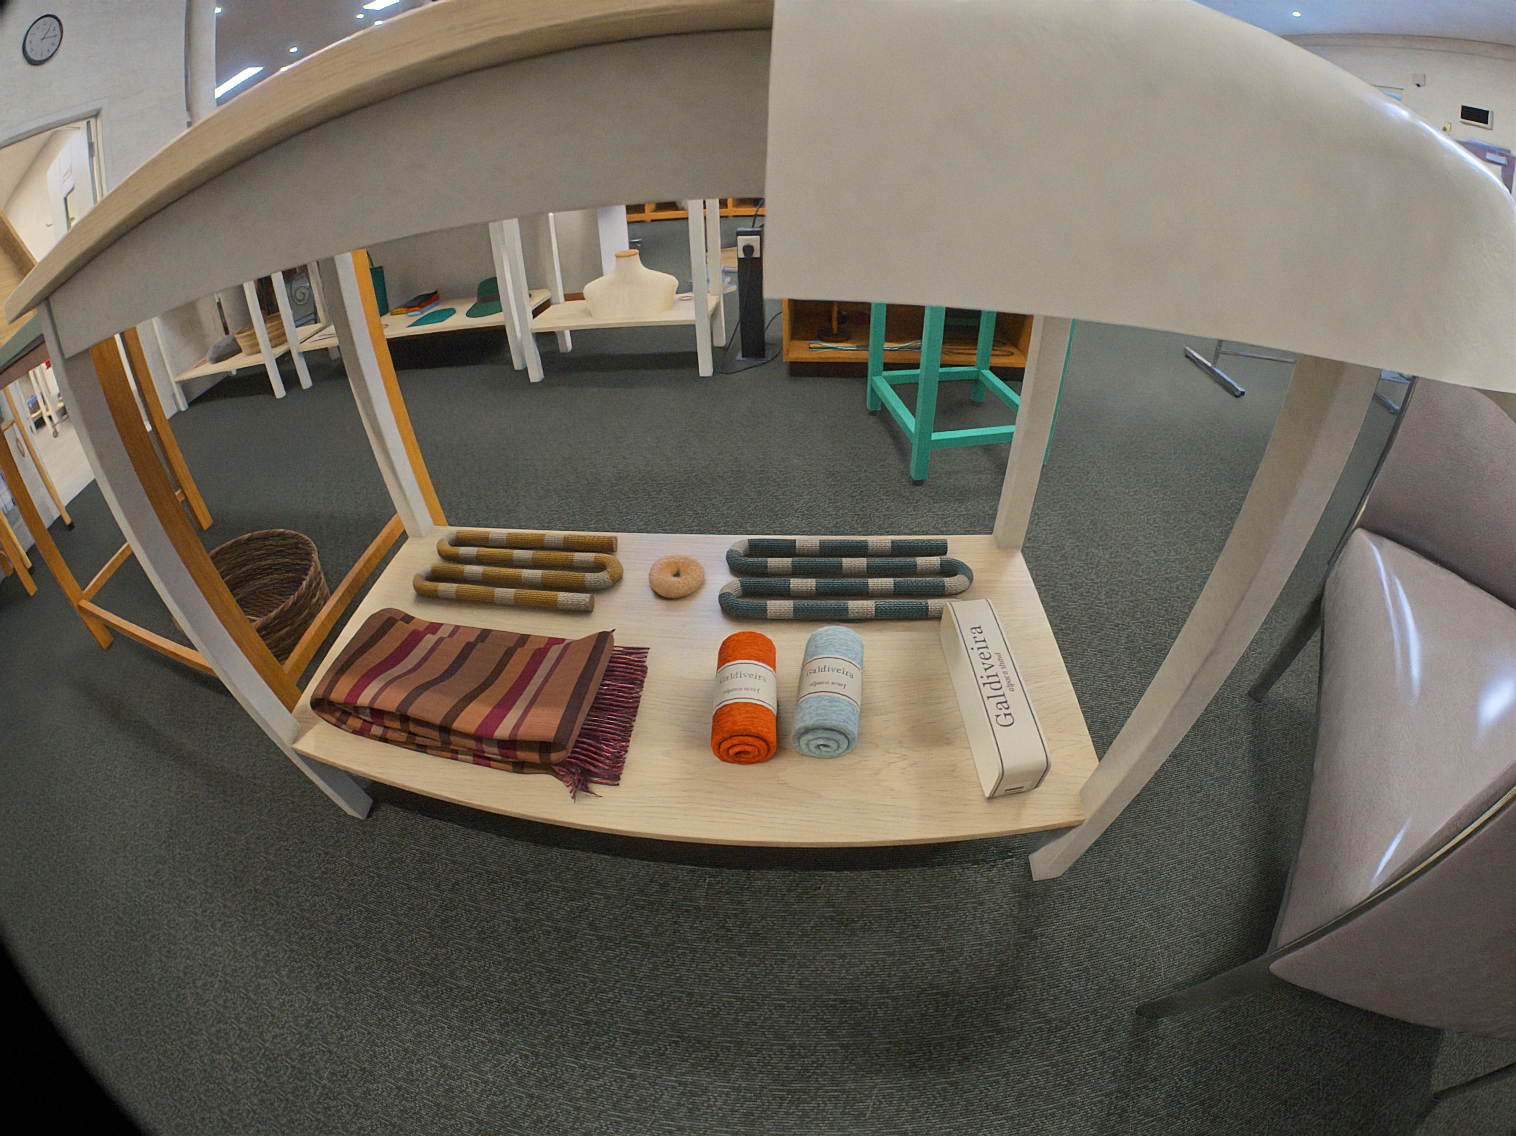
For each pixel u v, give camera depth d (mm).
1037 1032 466
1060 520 1373
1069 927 589
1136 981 502
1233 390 2121
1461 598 423
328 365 2373
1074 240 154
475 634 715
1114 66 132
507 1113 321
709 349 2011
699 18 153
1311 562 1208
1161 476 1554
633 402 1881
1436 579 471
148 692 646
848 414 1821
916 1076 431
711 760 612
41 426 2113
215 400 2094
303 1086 217
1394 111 132
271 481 1425
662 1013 490
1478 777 247
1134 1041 427
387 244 2308
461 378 2101
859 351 2046
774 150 143
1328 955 239
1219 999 353
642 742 625
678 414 1807
